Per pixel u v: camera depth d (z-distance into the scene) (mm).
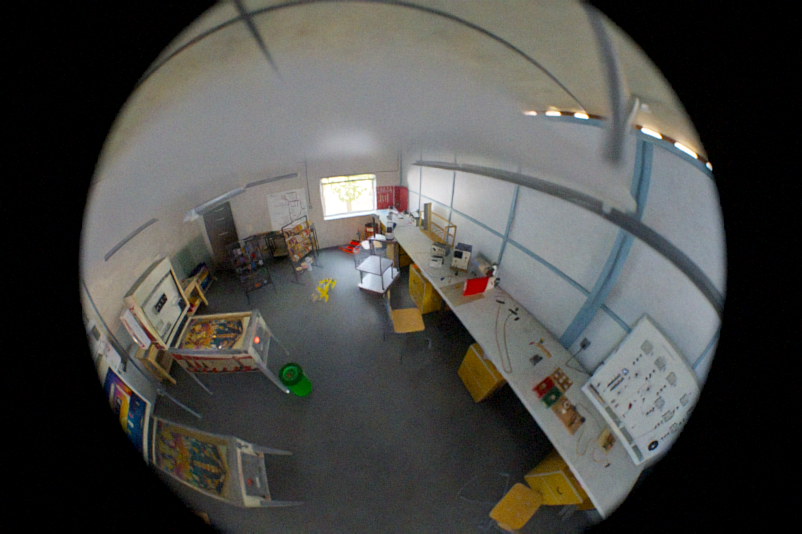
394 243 3302
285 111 67
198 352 1057
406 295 3429
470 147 115
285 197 3918
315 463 1099
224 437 559
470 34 374
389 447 1362
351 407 1729
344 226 4933
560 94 641
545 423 809
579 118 766
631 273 723
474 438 1395
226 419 1167
